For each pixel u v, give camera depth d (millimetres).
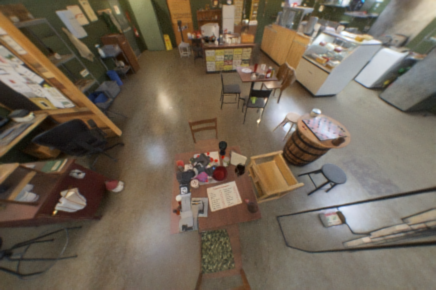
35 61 1319
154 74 4345
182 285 1197
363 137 2342
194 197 1029
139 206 1664
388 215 1522
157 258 1328
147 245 1400
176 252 1358
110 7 4058
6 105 1658
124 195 1758
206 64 3966
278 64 4525
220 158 1261
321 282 1184
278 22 4409
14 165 923
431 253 1282
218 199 1014
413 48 2915
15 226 1302
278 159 1357
